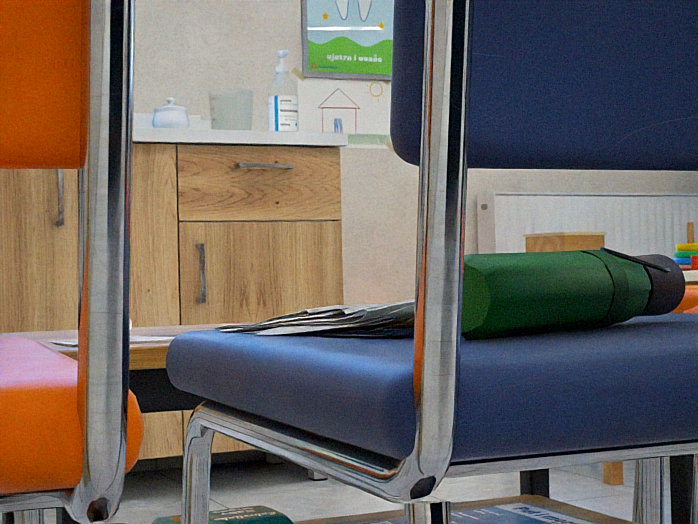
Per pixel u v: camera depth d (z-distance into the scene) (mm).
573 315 752
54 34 477
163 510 2699
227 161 2883
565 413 553
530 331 737
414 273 3585
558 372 558
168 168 2823
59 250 2715
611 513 2549
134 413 506
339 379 589
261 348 721
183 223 2836
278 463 3301
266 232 2921
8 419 483
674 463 1611
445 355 519
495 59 529
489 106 530
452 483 2948
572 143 550
